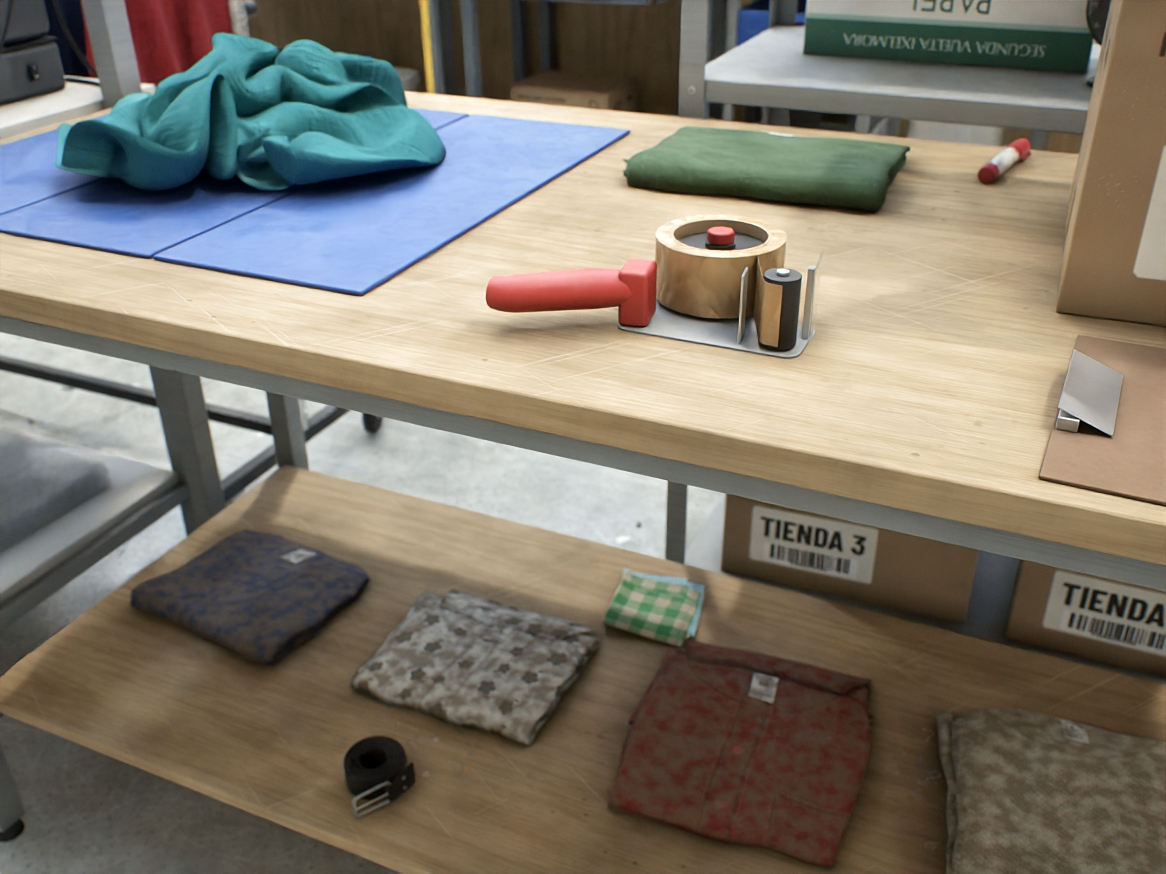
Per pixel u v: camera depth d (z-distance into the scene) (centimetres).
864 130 340.1
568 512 228.3
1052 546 69.0
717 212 111.4
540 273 84.7
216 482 192.9
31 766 168.8
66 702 146.2
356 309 90.7
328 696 146.6
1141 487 64.9
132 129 117.9
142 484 194.0
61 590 207.3
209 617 156.6
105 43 155.0
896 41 153.2
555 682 144.7
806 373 79.3
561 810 129.3
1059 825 120.9
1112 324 86.1
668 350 83.0
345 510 185.9
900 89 138.9
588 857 123.4
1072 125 130.1
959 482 66.3
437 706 141.6
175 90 120.1
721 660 146.2
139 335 91.0
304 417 230.7
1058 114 130.1
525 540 177.5
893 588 178.4
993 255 99.7
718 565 191.2
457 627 154.9
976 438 70.8
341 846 127.0
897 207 112.1
